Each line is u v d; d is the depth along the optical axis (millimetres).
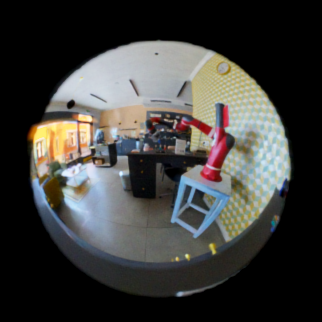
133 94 2113
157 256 430
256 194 287
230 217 542
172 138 3832
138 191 1118
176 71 826
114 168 2320
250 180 386
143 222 828
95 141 2057
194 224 791
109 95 1706
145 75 1027
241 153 503
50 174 536
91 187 1281
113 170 2176
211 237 559
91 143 3159
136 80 1218
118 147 3632
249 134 350
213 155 473
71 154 1713
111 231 613
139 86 1592
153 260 383
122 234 619
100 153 2211
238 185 539
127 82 1229
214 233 598
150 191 1122
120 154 3785
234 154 607
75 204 739
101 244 403
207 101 872
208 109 926
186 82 1262
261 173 258
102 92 1313
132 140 3542
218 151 434
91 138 3061
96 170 2089
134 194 1141
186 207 953
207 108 943
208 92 738
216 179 493
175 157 932
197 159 950
